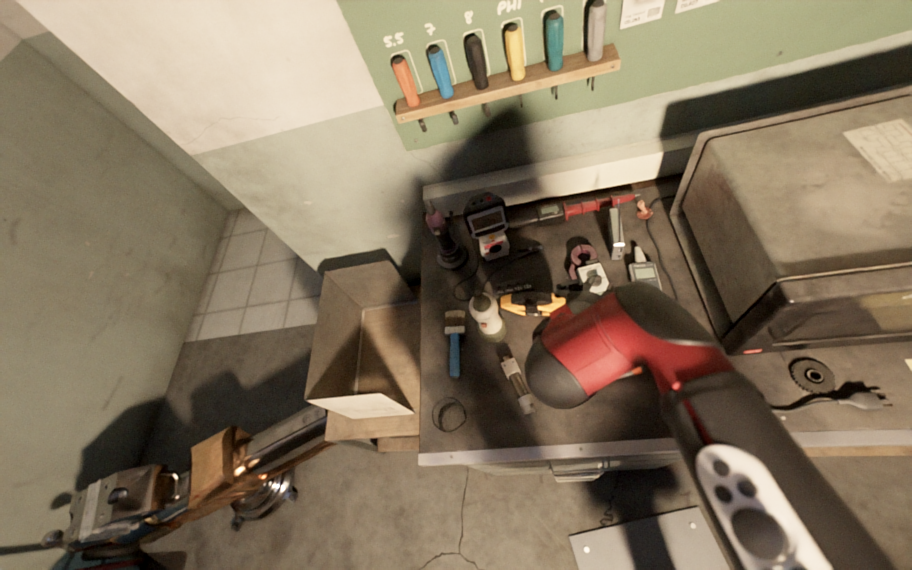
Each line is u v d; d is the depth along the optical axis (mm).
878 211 635
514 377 889
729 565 1333
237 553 1752
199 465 1520
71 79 2084
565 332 453
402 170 1097
